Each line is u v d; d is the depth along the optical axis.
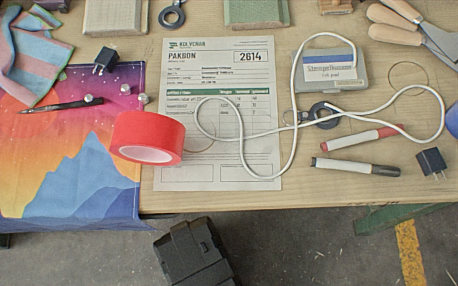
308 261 1.447
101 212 0.631
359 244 1.460
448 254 1.434
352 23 0.740
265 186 0.638
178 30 0.752
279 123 0.676
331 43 0.727
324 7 0.736
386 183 0.632
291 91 0.687
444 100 0.677
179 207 0.635
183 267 1.187
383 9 0.715
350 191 0.630
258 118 0.681
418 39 0.693
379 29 0.687
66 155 0.672
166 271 1.233
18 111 0.705
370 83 0.695
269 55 0.723
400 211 1.057
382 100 0.683
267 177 0.638
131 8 0.747
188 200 0.637
